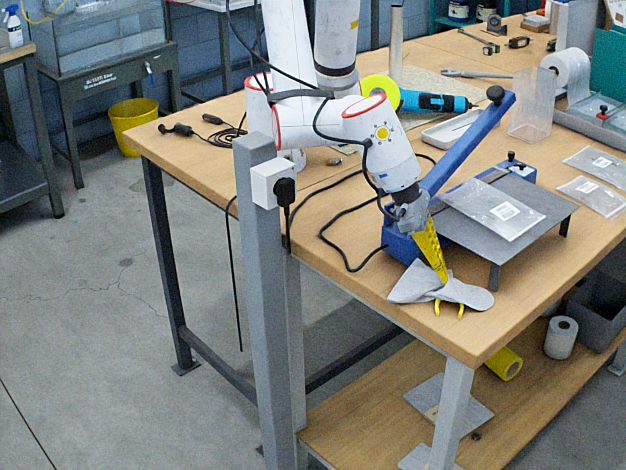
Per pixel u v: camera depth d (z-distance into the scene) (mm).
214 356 2042
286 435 1646
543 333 2057
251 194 1243
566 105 1928
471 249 1169
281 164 1211
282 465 1696
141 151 1752
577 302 2066
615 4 2155
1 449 1930
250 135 1235
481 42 2455
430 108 1789
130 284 2685
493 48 2340
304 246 1321
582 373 1892
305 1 4519
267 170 1193
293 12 1142
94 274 2746
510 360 1852
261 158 1211
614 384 2116
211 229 3015
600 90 1986
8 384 2188
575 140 1716
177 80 3503
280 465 1690
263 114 1485
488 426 1750
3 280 2715
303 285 2660
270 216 1288
